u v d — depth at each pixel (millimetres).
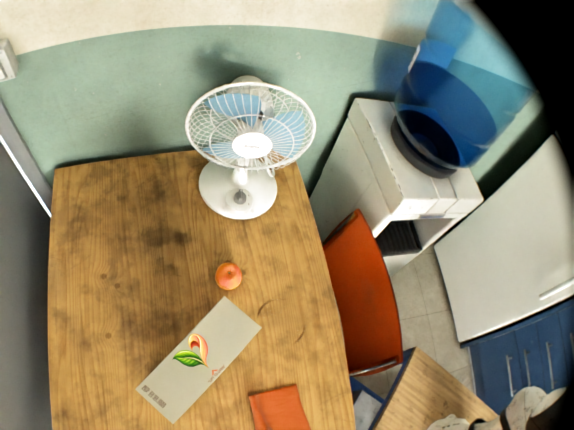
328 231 1145
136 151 1020
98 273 886
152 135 961
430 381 795
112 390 790
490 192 1303
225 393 779
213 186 928
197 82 787
